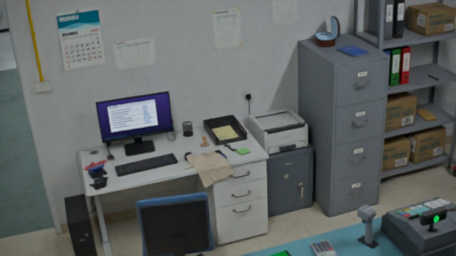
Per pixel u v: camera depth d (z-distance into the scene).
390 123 4.623
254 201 4.126
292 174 4.418
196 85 4.290
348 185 4.396
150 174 3.811
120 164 3.956
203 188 4.311
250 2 4.150
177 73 4.197
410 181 4.883
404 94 4.693
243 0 4.125
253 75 4.416
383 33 4.172
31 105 3.914
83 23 3.790
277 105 4.605
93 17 3.796
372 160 4.372
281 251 2.741
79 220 3.985
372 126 4.228
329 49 4.180
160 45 4.061
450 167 5.051
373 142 4.297
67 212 4.083
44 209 4.770
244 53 4.311
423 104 5.107
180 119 4.366
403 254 2.655
